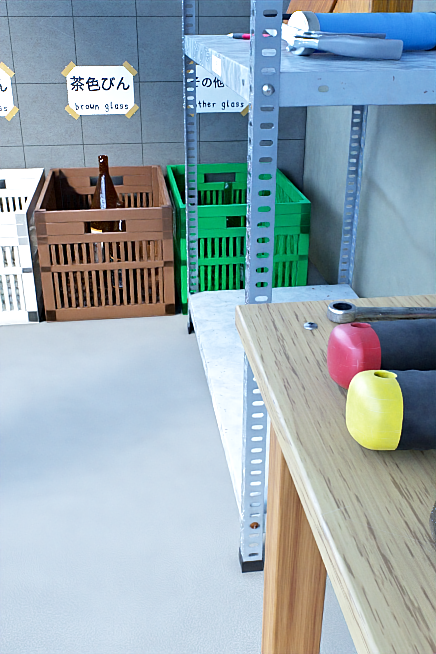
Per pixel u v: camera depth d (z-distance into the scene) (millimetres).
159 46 2244
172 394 1630
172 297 2010
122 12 2187
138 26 2210
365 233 1885
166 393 1634
